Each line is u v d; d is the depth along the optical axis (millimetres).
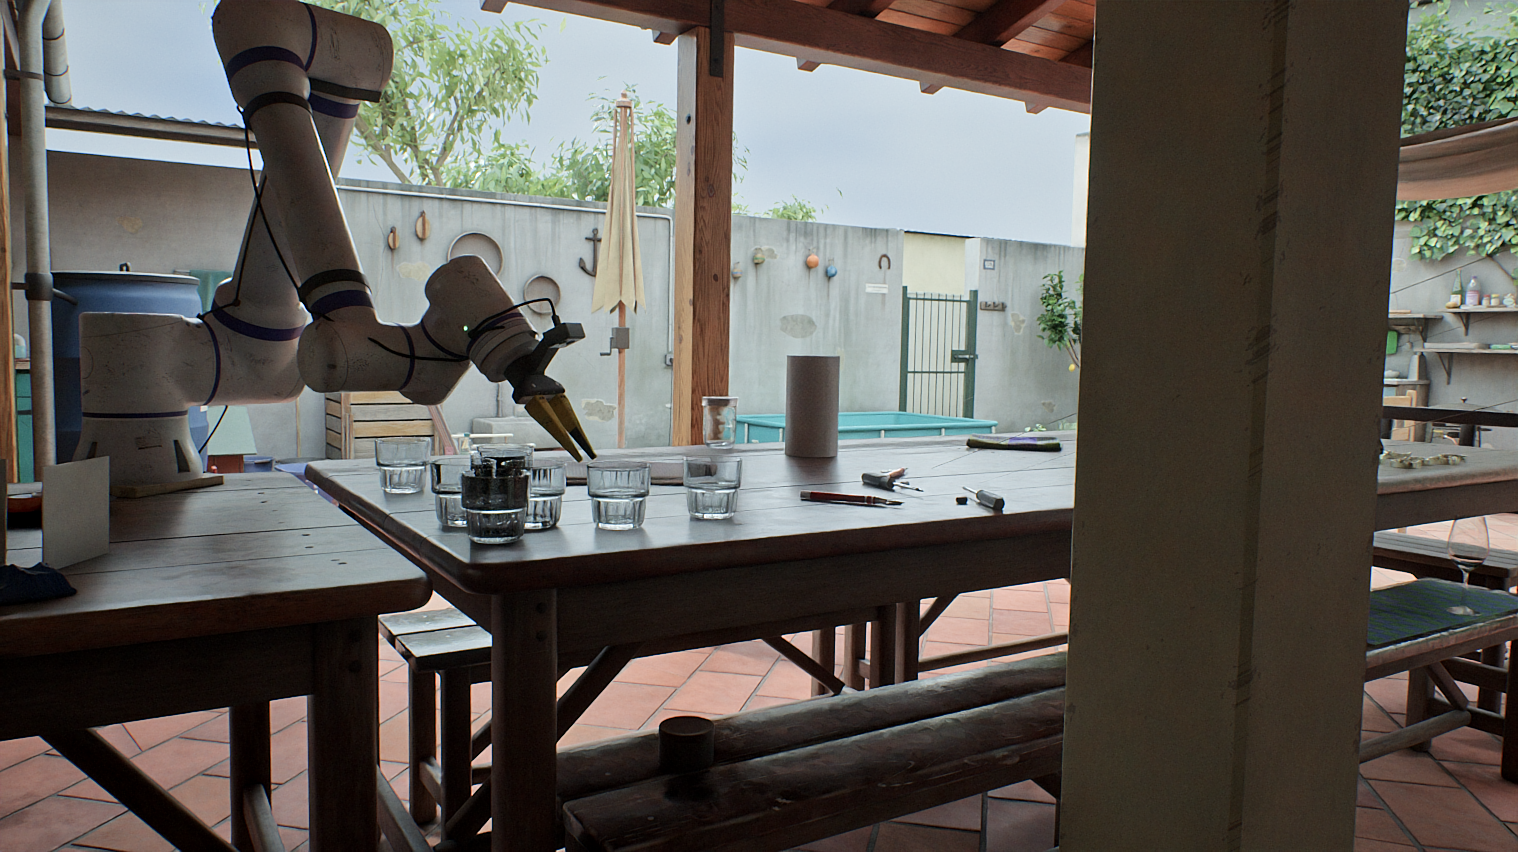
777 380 9039
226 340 1862
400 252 7293
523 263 7766
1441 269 8073
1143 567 933
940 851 2189
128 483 1738
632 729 2847
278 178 1514
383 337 1470
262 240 1807
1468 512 2538
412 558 1713
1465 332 7937
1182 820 906
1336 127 861
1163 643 917
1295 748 900
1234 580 858
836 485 1927
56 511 1189
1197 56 875
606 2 3328
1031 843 2232
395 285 7292
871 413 9458
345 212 7083
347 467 2047
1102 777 978
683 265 3630
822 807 1395
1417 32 8045
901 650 2835
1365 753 2412
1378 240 908
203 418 4372
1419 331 8133
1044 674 1933
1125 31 935
